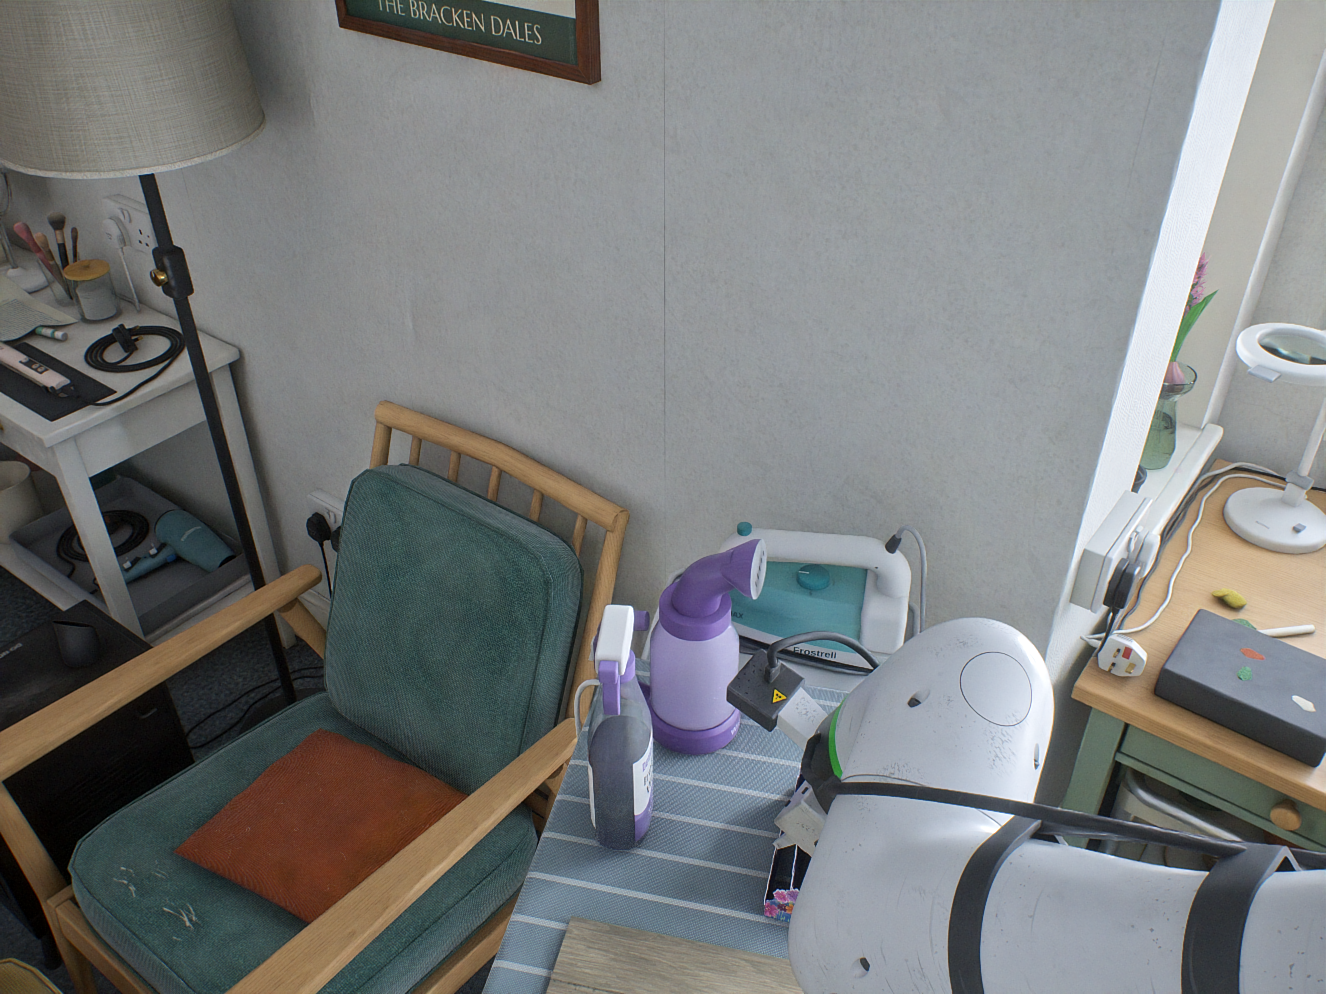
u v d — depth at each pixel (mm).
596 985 965
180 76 1480
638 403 1577
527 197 1515
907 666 655
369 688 1856
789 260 1308
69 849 1892
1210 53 957
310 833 1603
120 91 1445
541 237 1536
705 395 1492
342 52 1599
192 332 1813
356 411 2033
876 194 1200
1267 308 1789
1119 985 468
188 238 2098
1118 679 1487
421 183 1631
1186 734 1414
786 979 970
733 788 1140
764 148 1257
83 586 2424
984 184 1123
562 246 1520
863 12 1114
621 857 1073
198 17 1483
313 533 2233
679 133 1316
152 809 1727
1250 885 455
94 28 1403
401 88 1562
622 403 1597
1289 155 1526
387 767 1718
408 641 1788
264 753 1847
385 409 1849
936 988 528
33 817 1813
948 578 1392
